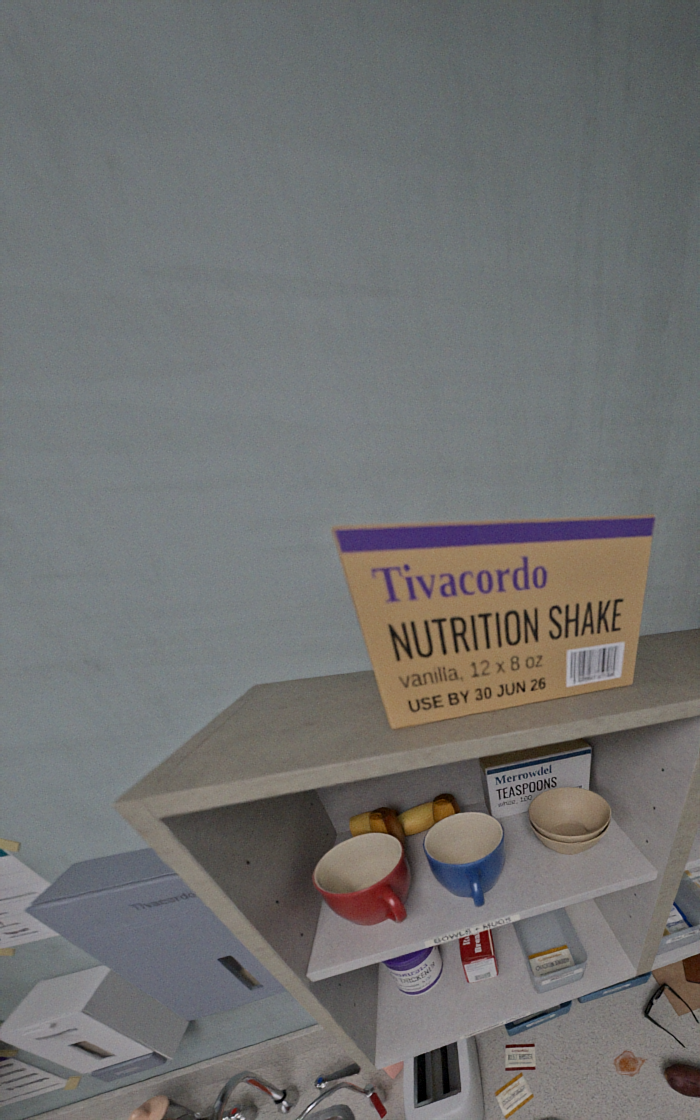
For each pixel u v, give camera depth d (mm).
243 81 266
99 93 254
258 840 375
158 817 253
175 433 347
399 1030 603
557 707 344
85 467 342
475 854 553
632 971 665
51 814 498
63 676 422
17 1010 594
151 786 257
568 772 628
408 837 607
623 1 293
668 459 481
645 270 379
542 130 315
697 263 388
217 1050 905
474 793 671
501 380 393
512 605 298
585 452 451
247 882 340
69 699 435
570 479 462
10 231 271
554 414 422
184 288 306
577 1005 1060
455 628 291
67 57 245
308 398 360
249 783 258
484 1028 603
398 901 409
